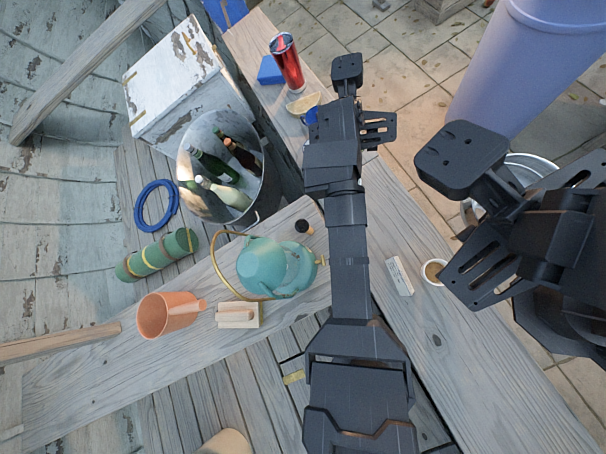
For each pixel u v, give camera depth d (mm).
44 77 1302
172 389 867
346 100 236
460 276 172
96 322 986
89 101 1462
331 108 242
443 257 528
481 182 140
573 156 1153
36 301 898
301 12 2132
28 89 1215
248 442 726
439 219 1304
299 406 702
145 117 839
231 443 684
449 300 503
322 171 231
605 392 914
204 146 920
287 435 693
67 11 1440
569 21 634
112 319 675
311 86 785
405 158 1458
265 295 526
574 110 1199
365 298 204
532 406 414
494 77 913
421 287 529
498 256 163
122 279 950
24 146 1129
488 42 871
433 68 1541
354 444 162
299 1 2185
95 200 1277
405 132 1499
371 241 593
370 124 334
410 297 532
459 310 492
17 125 1080
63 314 942
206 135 901
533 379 423
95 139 1418
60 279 1000
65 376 688
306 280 449
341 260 216
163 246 885
